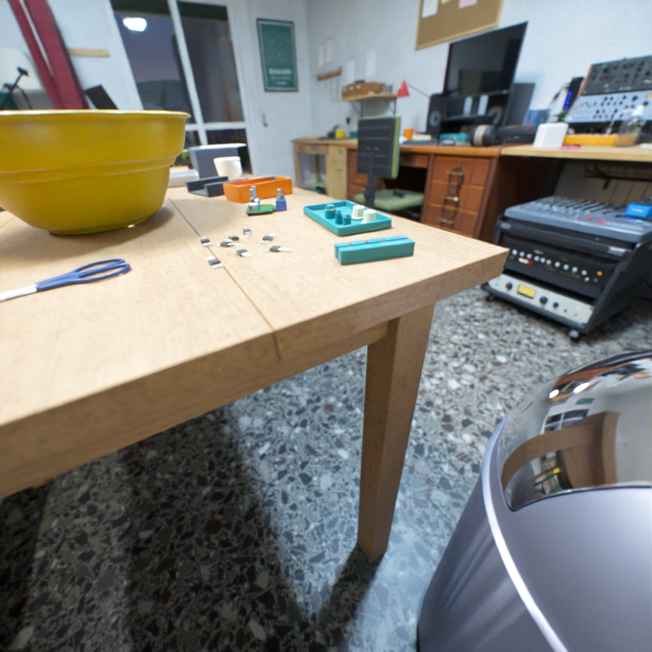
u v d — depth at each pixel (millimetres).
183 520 819
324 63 3751
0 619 665
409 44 2688
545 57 1911
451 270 262
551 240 1322
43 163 301
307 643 614
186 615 657
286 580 701
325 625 635
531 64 1983
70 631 644
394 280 247
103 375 164
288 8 3658
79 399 153
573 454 235
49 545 782
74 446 224
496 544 280
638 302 1648
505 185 1757
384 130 1886
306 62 4020
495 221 1873
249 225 409
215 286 252
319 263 285
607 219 1224
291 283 251
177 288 252
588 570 203
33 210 351
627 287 1315
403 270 263
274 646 612
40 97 3003
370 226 356
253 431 1050
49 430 152
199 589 694
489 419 1050
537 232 1354
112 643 626
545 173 1902
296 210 471
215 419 1101
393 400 401
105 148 320
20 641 634
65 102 2695
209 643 620
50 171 315
